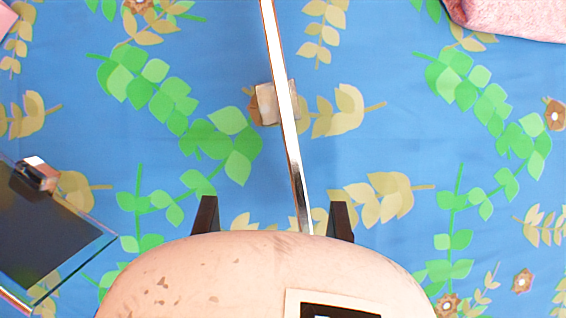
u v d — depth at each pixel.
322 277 0.057
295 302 0.052
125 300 0.057
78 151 0.270
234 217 0.279
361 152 0.276
